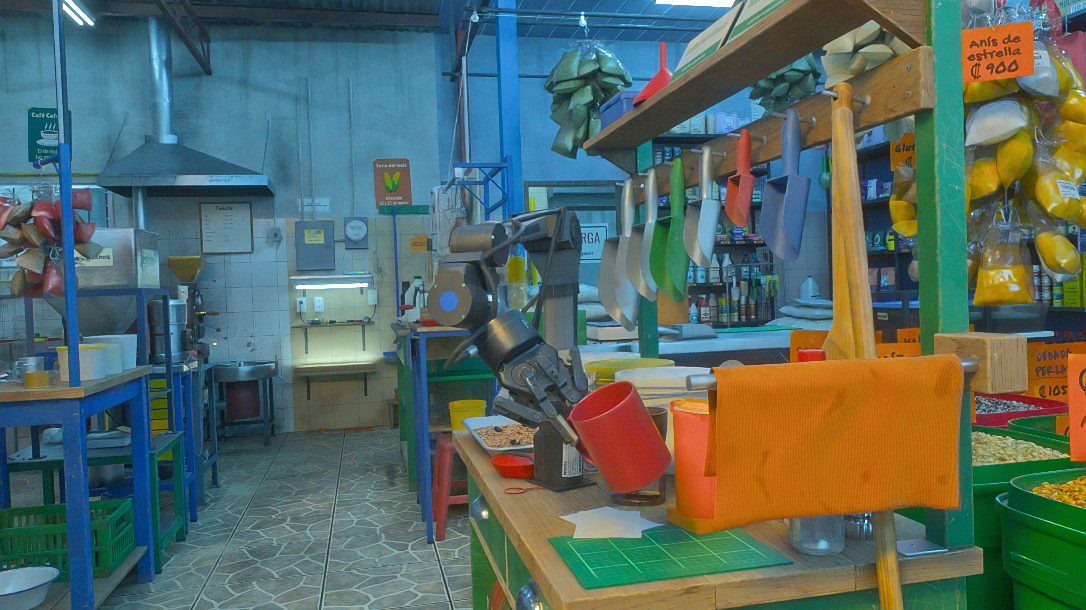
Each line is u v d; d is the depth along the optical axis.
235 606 2.855
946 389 0.821
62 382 2.586
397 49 6.695
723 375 0.769
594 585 0.838
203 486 4.288
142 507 3.121
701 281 6.991
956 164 0.911
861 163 7.340
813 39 1.075
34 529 2.723
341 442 5.989
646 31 6.916
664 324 2.329
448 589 2.945
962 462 0.917
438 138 6.786
